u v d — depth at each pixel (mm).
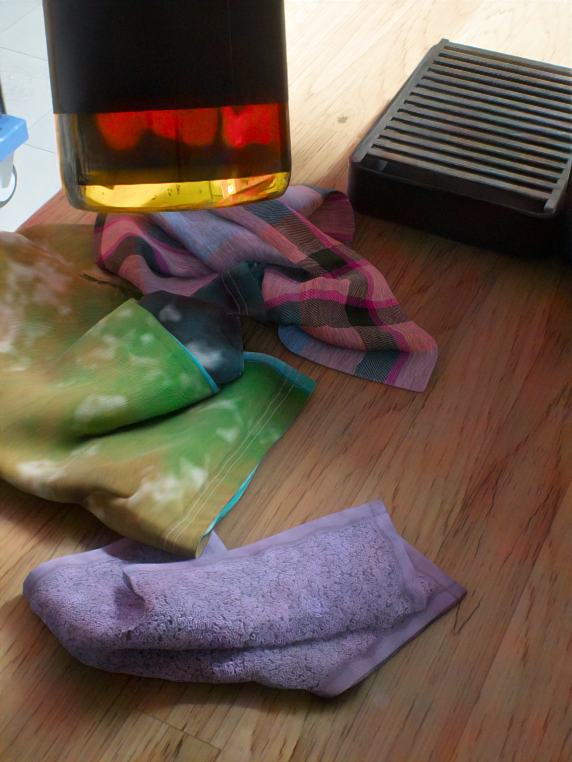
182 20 265
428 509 550
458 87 801
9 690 481
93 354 579
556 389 608
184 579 490
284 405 592
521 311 652
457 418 593
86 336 590
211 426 557
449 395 605
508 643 498
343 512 526
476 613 509
